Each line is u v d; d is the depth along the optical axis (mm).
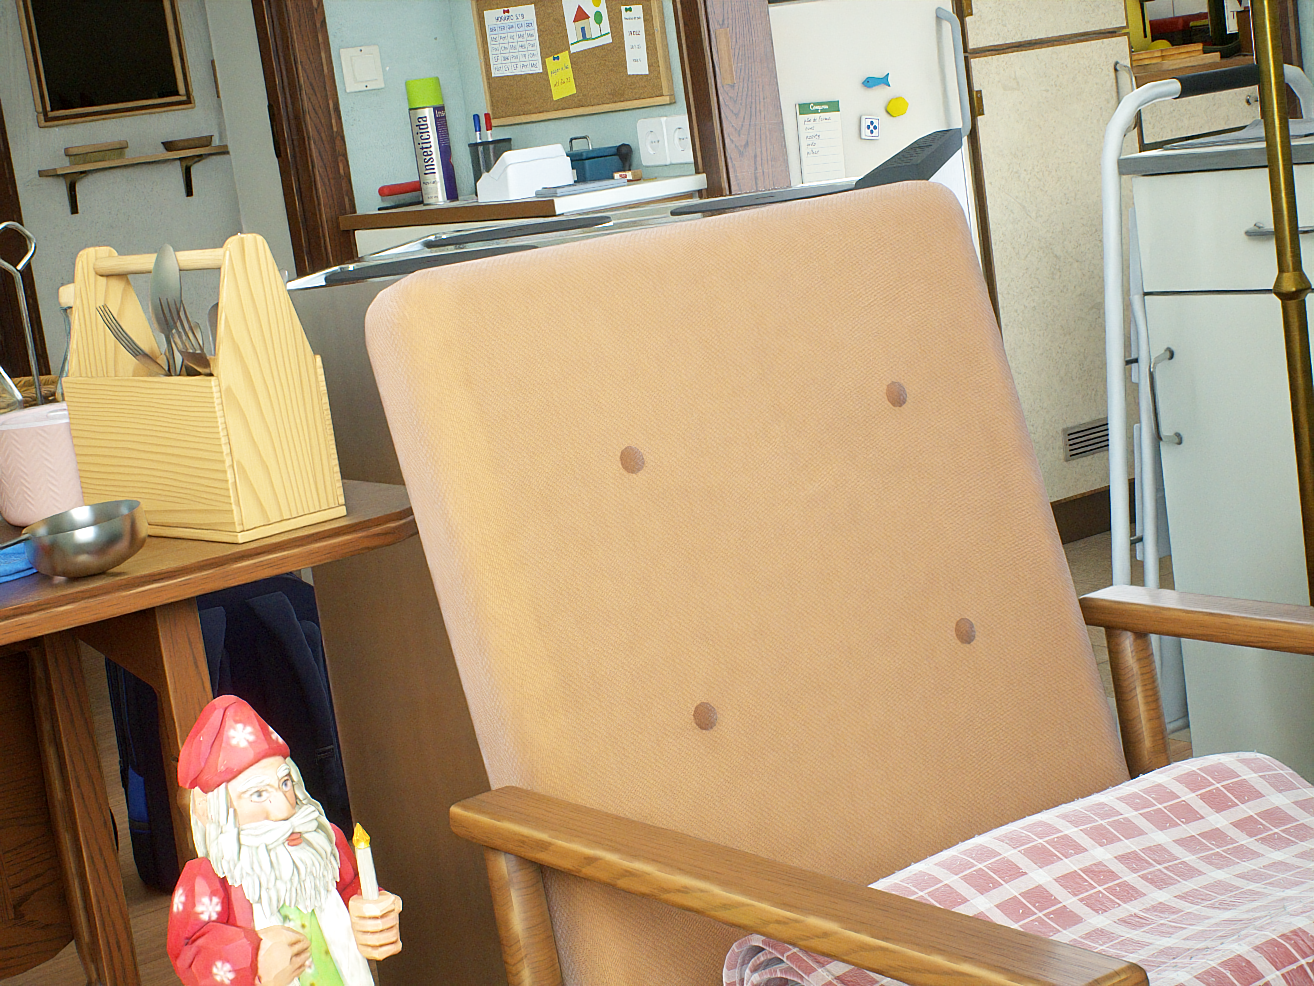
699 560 1652
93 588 1559
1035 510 1823
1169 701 2986
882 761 1703
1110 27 4760
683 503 1654
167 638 1660
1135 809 1588
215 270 6252
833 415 1737
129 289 1807
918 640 1740
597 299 1647
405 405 1598
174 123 6165
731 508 1674
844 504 1728
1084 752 1804
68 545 1568
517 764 1581
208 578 1596
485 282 1607
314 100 4435
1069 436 4753
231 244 1629
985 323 1833
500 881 1534
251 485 1646
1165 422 2818
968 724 1751
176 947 1395
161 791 3378
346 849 1444
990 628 1778
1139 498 2911
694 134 4038
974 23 4552
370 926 1396
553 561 1590
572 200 3894
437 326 1582
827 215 1774
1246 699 2807
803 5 4318
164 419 1680
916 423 1777
